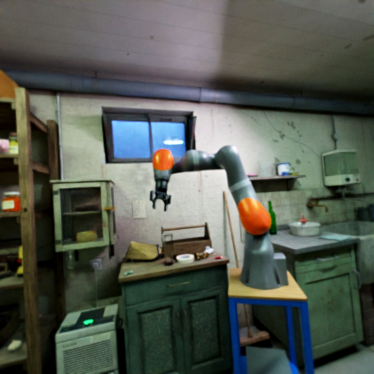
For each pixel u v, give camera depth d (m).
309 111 2.141
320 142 2.161
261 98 1.813
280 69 1.635
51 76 1.351
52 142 1.395
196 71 1.581
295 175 1.836
